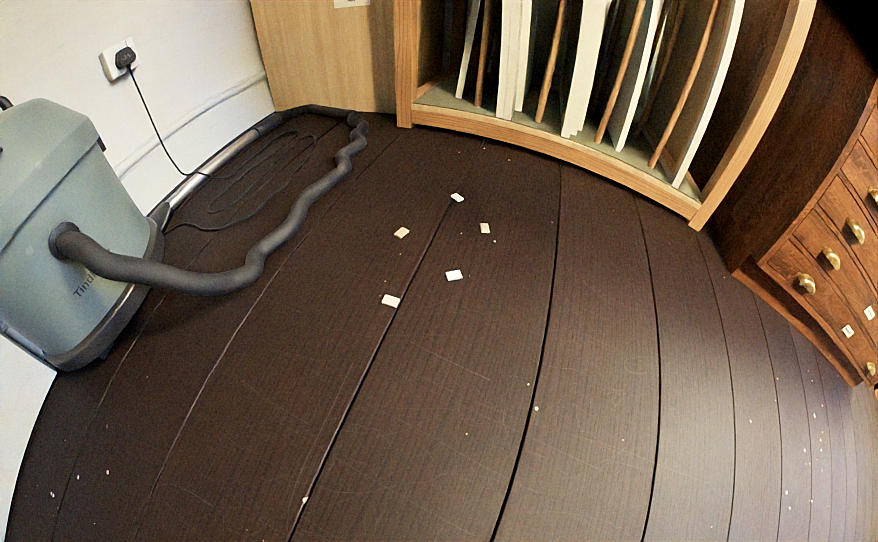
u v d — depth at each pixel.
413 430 0.357
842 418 0.268
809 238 0.239
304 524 0.307
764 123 0.223
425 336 0.414
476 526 0.305
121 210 0.327
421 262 0.488
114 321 0.351
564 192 0.578
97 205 0.270
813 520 0.190
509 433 0.352
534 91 0.755
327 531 0.304
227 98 0.657
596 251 0.493
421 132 0.698
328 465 0.339
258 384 0.385
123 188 0.341
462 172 0.599
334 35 0.565
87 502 0.289
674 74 0.421
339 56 0.627
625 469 0.322
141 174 0.531
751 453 0.301
